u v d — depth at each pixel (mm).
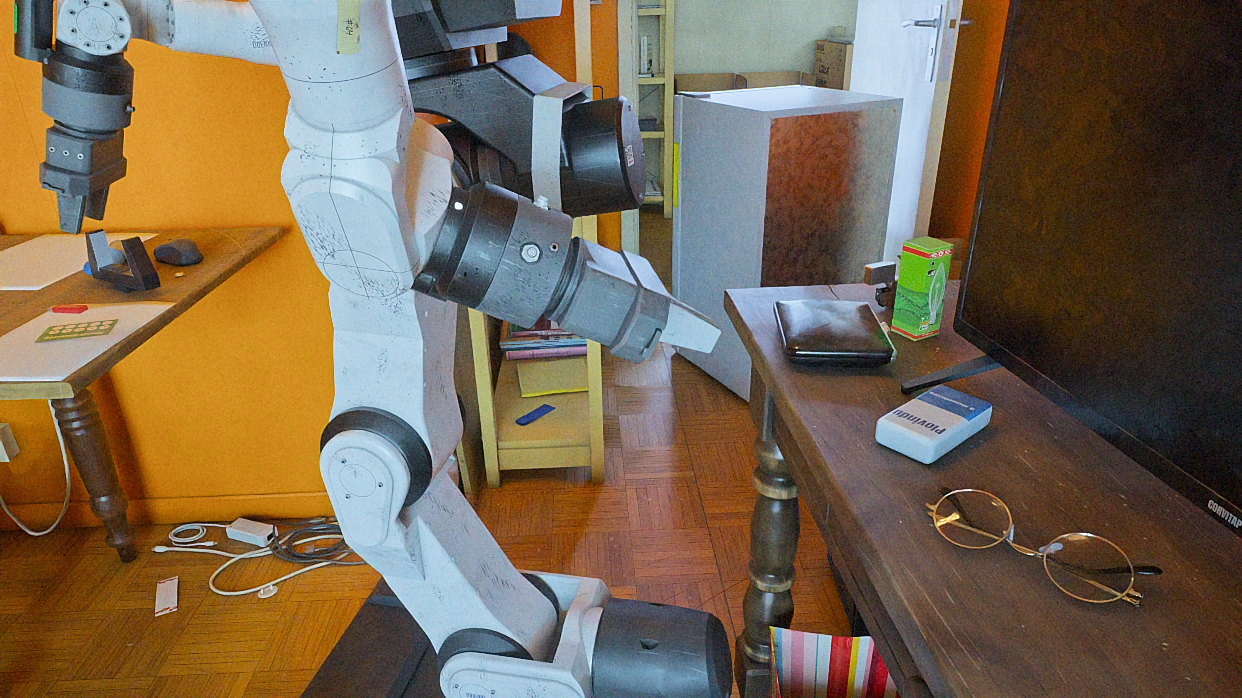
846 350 785
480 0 659
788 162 2019
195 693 1361
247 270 1574
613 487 1917
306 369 1673
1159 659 445
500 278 507
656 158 4453
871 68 2526
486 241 498
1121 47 532
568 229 526
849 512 586
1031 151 633
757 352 856
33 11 802
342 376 895
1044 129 615
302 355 1659
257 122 1454
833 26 4198
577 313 528
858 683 1111
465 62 752
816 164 2064
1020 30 634
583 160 729
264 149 1475
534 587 1108
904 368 800
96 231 1155
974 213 716
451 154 547
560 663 985
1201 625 468
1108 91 546
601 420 1857
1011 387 756
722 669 1001
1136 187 529
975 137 2096
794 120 1978
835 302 888
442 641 1049
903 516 573
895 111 2123
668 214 4257
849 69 3755
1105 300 565
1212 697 420
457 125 767
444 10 669
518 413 2023
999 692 427
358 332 865
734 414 2240
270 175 1496
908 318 862
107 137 892
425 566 996
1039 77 616
